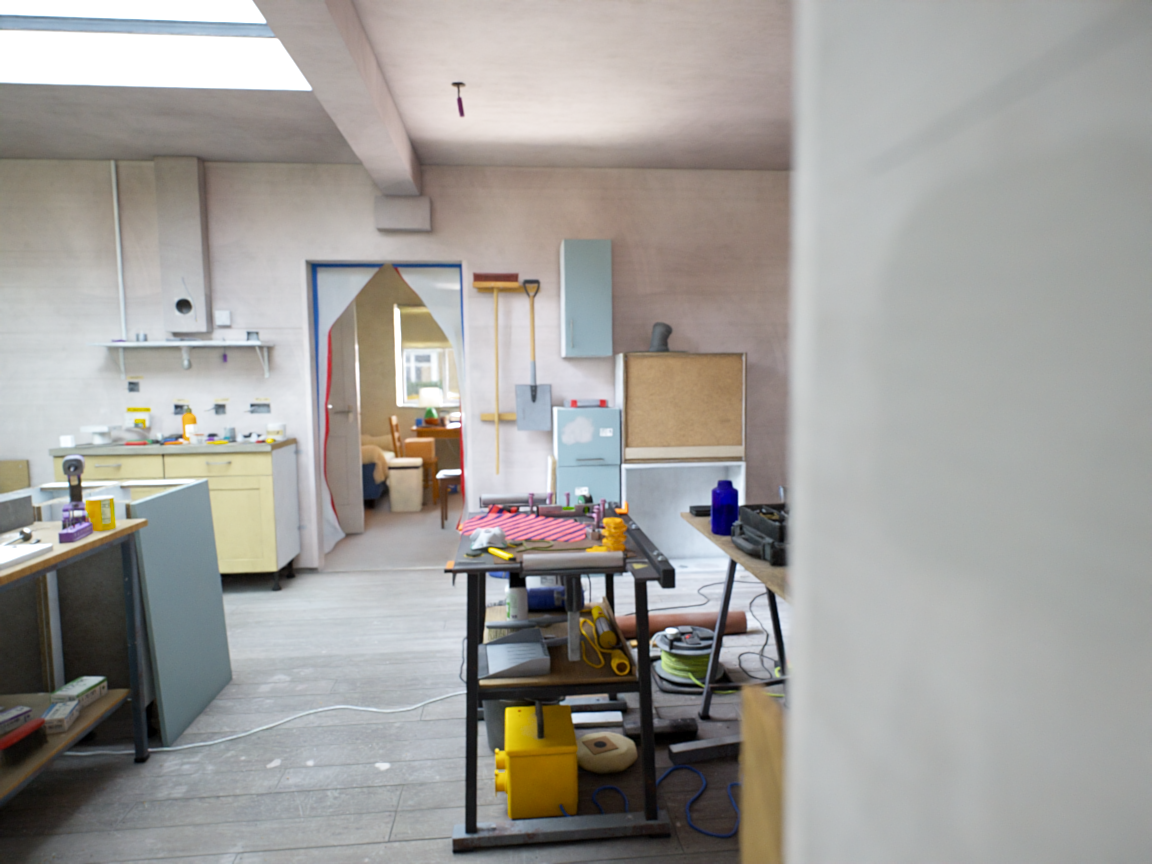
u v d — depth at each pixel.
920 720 0.337
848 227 0.398
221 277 4.503
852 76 0.390
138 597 2.435
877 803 0.378
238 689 2.946
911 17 0.332
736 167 4.698
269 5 2.184
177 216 4.345
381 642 3.453
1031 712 0.264
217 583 2.977
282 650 3.367
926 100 0.322
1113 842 0.229
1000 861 0.283
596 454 4.465
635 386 4.464
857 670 0.398
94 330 4.457
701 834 1.978
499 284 4.563
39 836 2.004
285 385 4.595
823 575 0.439
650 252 4.747
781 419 4.929
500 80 3.280
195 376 4.537
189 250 4.368
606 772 2.263
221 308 4.518
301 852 1.923
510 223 4.645
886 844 0.370
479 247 4.639
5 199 4.347
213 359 4.539
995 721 0.284
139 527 2.326
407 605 4.013
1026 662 0.266
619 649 2.186
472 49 2.968
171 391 4.531
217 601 2.962
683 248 4.766
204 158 4.370
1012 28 0.267
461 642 3.440
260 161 4.443
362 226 4.559
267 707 2.779
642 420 4.486
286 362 4.583
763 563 1.925
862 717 0.393
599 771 2.265
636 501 4.832
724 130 3.986
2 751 1.967
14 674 2.453
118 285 4.449
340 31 2.372
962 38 0.296
